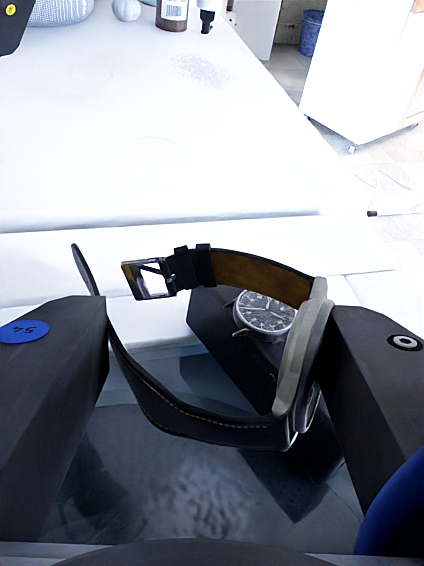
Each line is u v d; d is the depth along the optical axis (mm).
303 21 3480
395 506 70
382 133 2567
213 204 515
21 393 92
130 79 706
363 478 100
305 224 510
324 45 2429
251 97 721
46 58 717
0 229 463
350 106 2452
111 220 491
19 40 333
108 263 426
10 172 501
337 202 559
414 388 99
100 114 618
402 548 79
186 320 378
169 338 373
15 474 79
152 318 384
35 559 60
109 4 938
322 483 301
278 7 3165
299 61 3497
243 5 3127
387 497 71
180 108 662
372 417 96
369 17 2204
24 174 502
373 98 2342
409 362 109
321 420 276
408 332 124
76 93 650
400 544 80
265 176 567
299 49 3618
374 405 95
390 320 130
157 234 464
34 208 465
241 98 713
